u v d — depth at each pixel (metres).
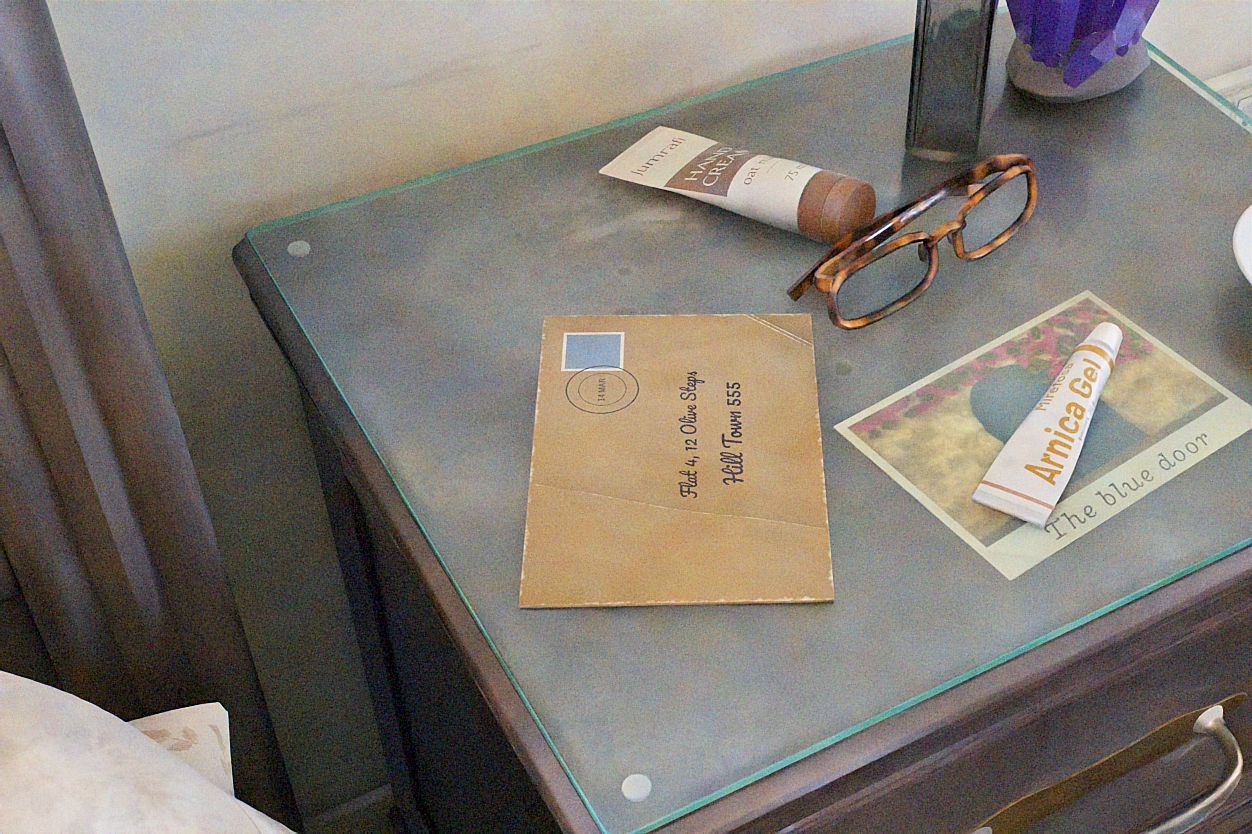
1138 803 0.815
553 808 0.593
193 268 0.828
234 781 0.745
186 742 0.563
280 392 0.902
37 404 0.586
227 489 0.923
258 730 0.727
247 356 0.876
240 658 0.697
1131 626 0.656
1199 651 0.746
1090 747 0.748
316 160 0.826
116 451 0.615
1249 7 1.125
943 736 0.670
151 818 0.460
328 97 0.809
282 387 0.900
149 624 0.658
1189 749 0.807
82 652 0.649
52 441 0.596
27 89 0.525
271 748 0.740
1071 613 0.651
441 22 0.816
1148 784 0.807
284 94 0.796
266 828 0.487
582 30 0.861
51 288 0.567
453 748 0.864
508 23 0.835
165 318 0.837
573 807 0.586
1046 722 0.710
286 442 0.925
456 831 0.954
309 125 0.813
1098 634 0.650
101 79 0.745
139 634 0.659
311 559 0.988
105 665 0.661
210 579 0.662
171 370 0.857
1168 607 0.663
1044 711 0.699
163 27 0.745
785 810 0.601
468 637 0.637
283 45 0.780
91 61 0.738
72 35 0.726
